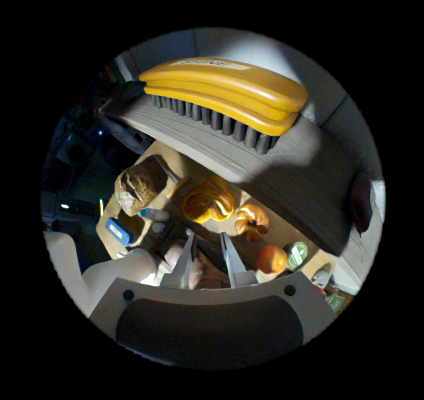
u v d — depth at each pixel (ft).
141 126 0.307
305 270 0.858
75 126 2.664
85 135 3.128
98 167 4.858
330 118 0.213
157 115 0.303
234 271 0.219
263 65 0.205
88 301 0.200
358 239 0.165
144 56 0.267
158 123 0.291
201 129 0.270
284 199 0.216
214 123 0.242
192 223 1.055
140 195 0.937
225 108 0.170
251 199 1.080
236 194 1.099
